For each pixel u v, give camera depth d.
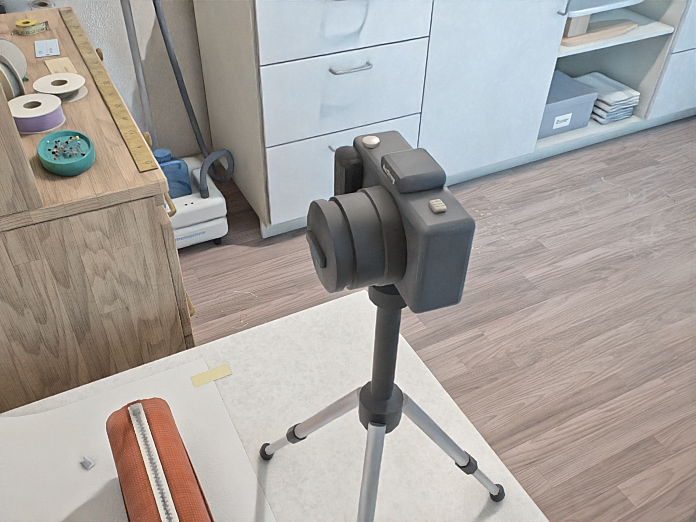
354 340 0.873
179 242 2.069
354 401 0.521
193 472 0.628
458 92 2.158
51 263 0.873
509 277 2.085
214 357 0.843
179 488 0.581
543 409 1.672
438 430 0.557
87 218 0.859
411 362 0.844
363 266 0.348
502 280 2.072
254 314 1.922
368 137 0.397
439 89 2.110
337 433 0.755
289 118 1.898
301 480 0.706
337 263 0.342
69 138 0.928
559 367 1.787
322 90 1.895
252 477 0.707
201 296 1.979
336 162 0.401
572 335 1.885
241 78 1.906
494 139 2.381
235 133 2.145
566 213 2.380
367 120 2.042
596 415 1.662
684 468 1.547
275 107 1.853
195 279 2.040
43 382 0.988
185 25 2.206
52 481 0.696
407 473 0.716
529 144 2.494
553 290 2.040
